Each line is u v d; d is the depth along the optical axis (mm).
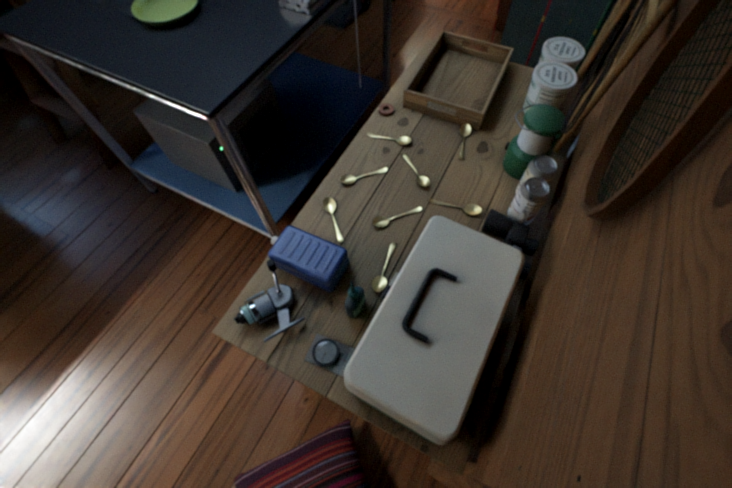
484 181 953
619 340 314
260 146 1604
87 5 1165
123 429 1333
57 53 1051
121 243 1724
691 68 384
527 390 497
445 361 549
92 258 1684
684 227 289
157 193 1871
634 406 255
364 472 1267
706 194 279
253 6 1162
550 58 1023
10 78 2329
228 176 1494
